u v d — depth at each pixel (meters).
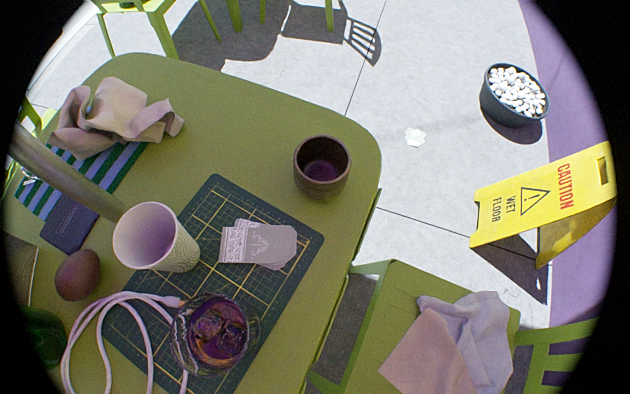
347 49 1.581
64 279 0.320
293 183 0.445
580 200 0.728
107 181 0.437
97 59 1.542
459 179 1.271
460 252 1.139
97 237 0.402
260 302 0.374
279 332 0.362
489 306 0.618
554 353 0.929
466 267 1.115
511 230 0.961
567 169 0.808
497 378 0.560
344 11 1.732
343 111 1.400
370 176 0.453
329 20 1.583
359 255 1.124
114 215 0.355
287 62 1.525
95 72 0.537
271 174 0.450
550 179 0.867
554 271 1.097
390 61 1.555
